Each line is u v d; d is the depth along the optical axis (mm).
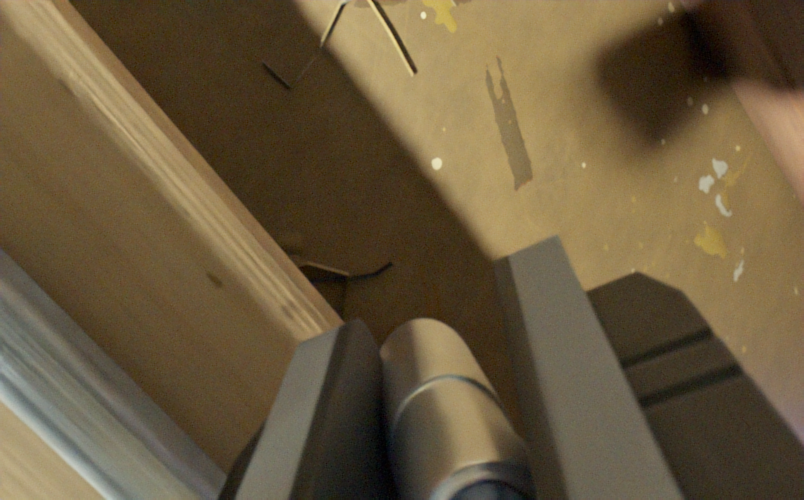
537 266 52
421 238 131
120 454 73
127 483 73
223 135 115
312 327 96
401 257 128
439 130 134
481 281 136
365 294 125
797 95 159
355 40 127
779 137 171
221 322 91
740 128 176
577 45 152
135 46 109
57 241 82
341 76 125
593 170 152
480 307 136
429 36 135
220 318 91
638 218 157
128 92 87
